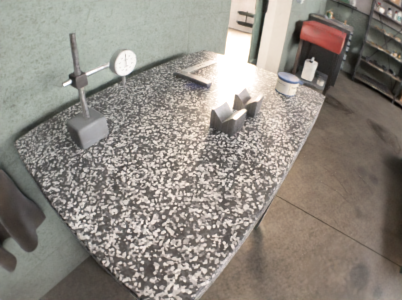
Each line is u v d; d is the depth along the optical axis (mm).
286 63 2451
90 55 607
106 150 441
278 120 558
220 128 504
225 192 388
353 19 3015
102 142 457
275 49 2142
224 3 989
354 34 3186
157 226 333
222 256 304
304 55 2837
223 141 483
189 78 669
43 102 549
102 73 683
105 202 354
